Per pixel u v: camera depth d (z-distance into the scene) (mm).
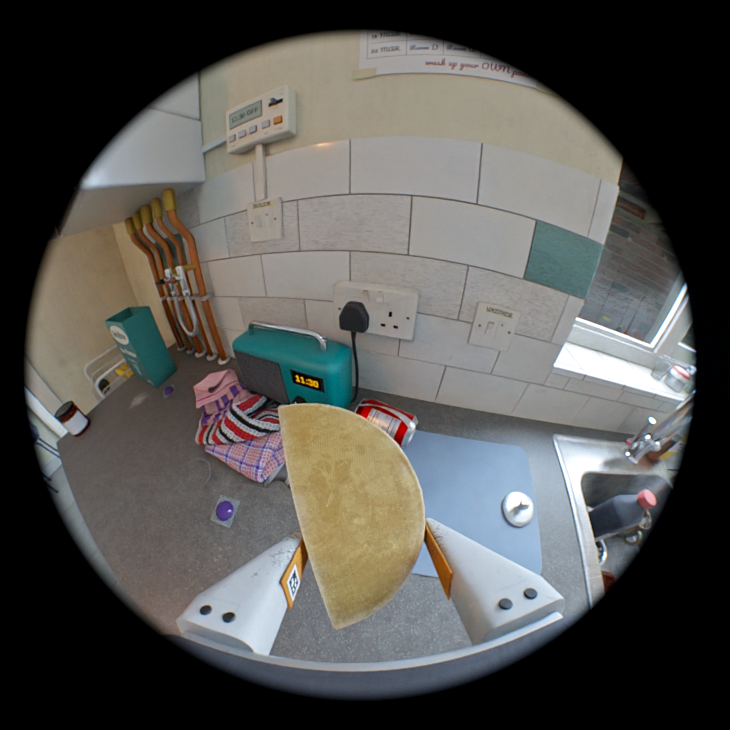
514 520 245
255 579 54
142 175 184
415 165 233
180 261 421
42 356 305
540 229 223
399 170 244
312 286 410
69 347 407
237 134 224
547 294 275
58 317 348
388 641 136
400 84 157
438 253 308
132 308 459
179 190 303
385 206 286
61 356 378
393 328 373
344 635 143
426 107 173
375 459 115
